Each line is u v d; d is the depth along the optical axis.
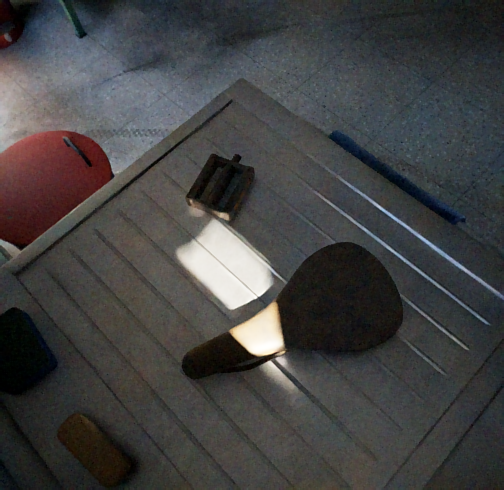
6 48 2.155
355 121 1.840
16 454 0.504
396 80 1.914
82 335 0.612
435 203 0.747
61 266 0.657
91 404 0.569
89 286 0.641
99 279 0.642
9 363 0.565
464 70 1.912
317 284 0.564
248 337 0.536
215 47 2.065
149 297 0.628
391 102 1.867
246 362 0.582
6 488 0.465
